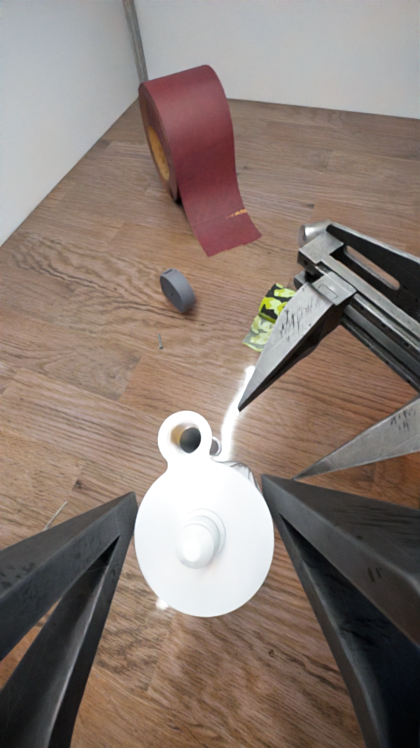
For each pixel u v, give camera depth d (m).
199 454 0.105
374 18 0.570
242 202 0.557
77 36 0.591
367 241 0.156
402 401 0.390
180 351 0.445
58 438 0.399
